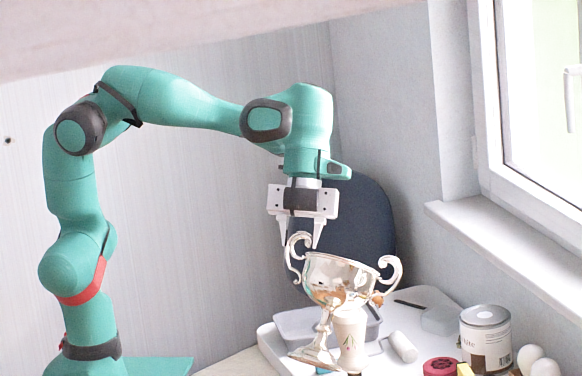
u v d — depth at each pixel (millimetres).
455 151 3453
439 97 3397
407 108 3567
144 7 803
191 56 3857
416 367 3205
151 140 3887
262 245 4085
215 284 4072
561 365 3070
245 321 4136
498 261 3159
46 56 795
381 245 3682
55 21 789
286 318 3419
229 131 3053
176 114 2992
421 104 3479
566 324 3008
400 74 3562
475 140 3409
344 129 4025
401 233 3786
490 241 3239
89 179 3168
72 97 3780
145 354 4062
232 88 3921
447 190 3476
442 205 3466
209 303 4082
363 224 3729
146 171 3907
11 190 3797
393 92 3630
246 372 3866
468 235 3287
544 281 3018
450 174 3466
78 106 3028
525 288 3156
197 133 3925
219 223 4022
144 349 4056
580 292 2952
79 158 3138
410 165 3628
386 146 3754
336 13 855
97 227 3242
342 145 4069
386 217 3659
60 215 3181
